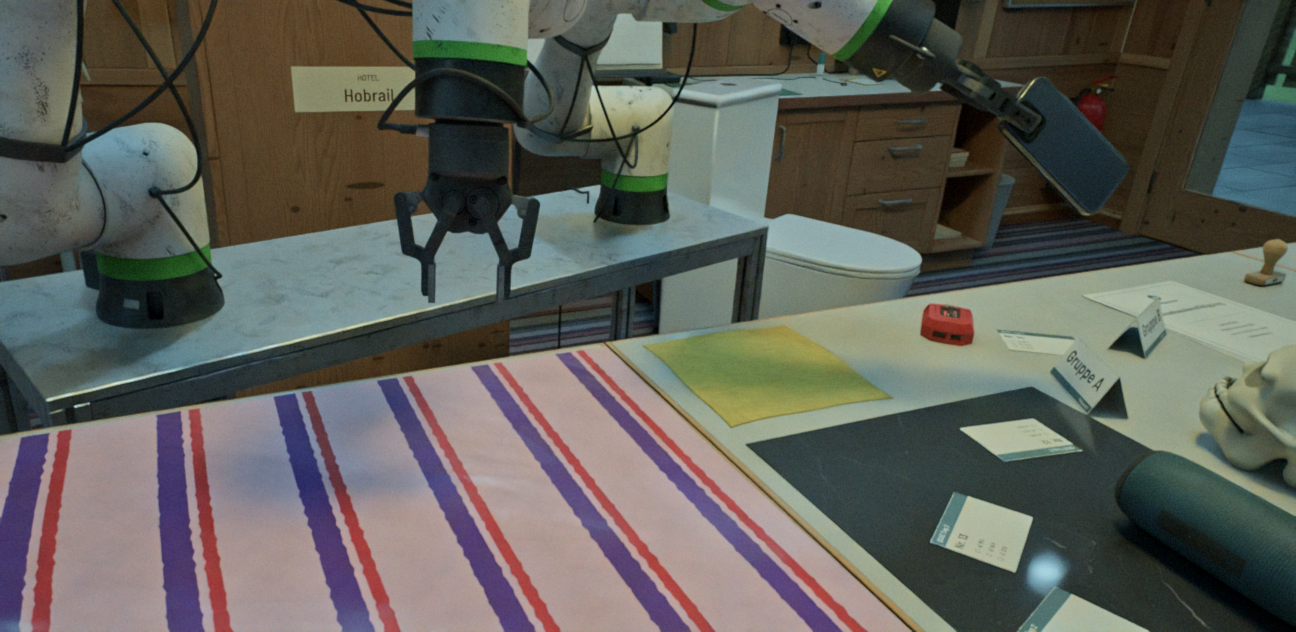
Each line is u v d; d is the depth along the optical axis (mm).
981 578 881
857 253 2725
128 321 1297
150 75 2840
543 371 1223
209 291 1351
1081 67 4482
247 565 845
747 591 843
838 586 857
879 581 869
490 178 889
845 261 2653
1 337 1258
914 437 1115
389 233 1730
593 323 3261
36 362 1199
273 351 1273
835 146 3456
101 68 2793
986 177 3904
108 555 854
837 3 1029
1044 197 4705
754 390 1204
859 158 3517
